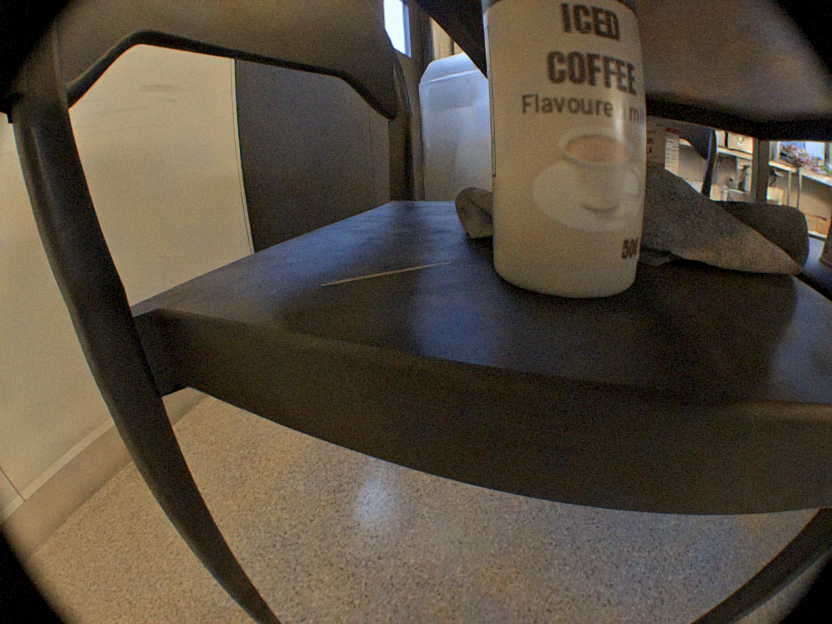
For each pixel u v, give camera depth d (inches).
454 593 14.92
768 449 2.30
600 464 3.20
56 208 3.43
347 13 13.60
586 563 15.38
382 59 15.86
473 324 4.45
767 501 2.46
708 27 8.70
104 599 10.33
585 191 4.34
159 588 12.80
